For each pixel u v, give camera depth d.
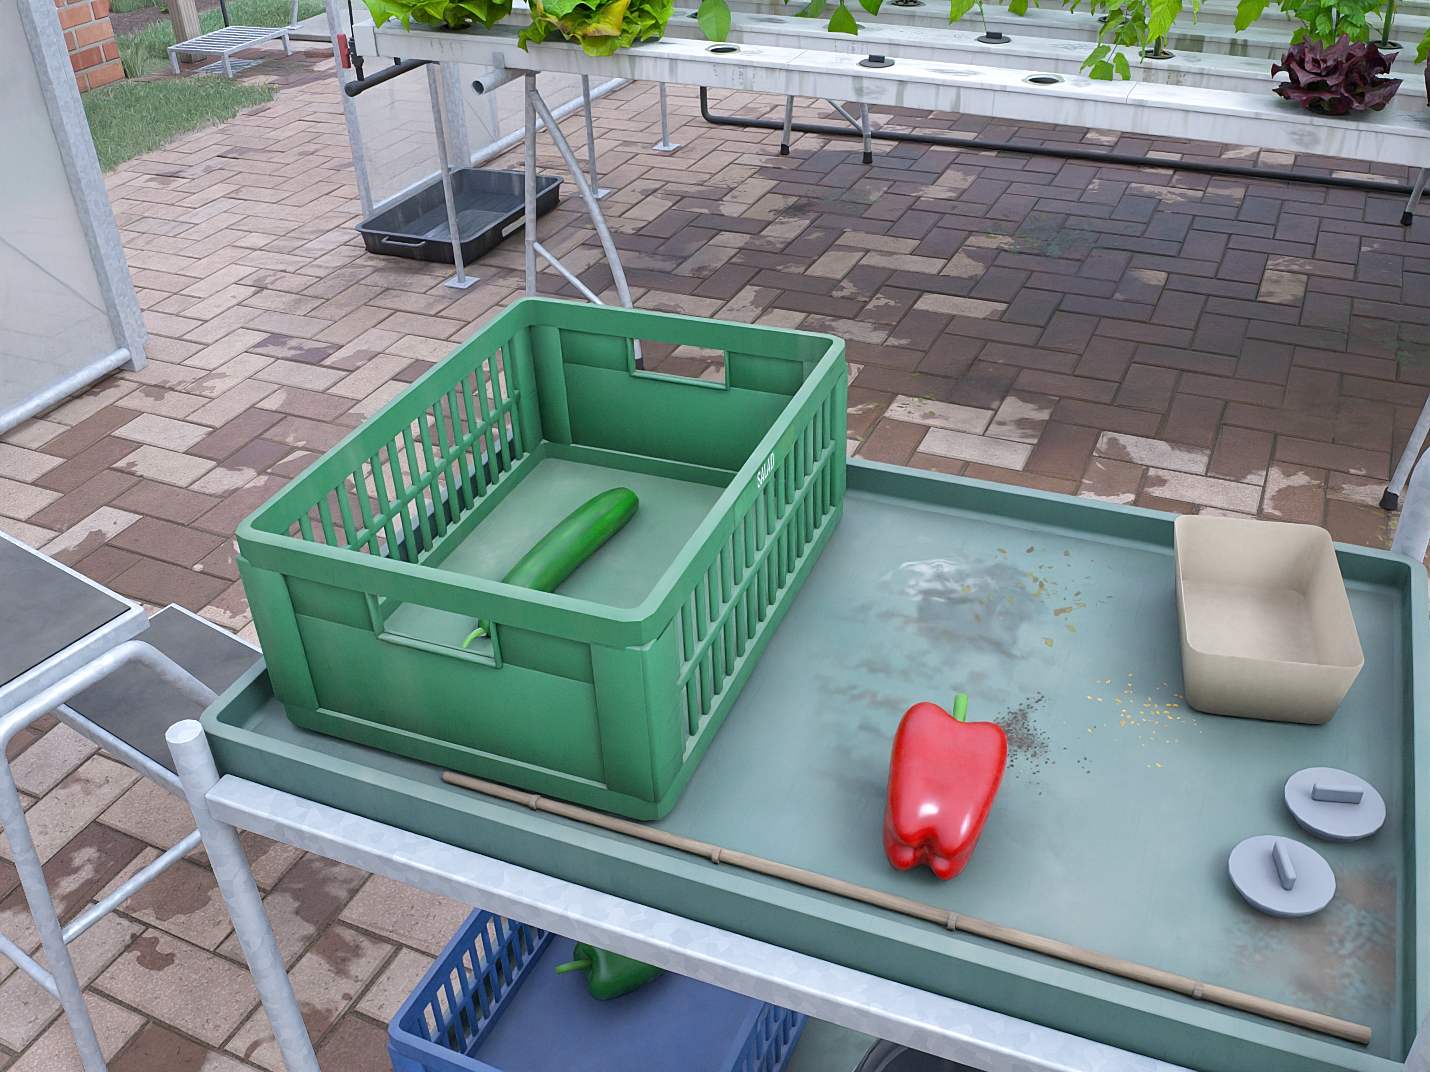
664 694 0.813
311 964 1.668
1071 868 0.816
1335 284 3.282
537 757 0.867
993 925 0.772
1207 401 2.800
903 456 2.659
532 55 2.597
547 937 1.429
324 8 6.550
